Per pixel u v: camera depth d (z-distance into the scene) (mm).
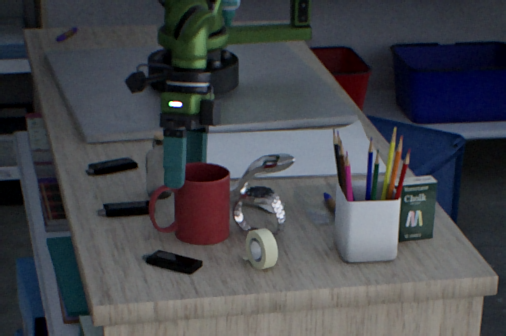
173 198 2244
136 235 2115
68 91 2633
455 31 5086
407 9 5006
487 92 4744
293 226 2163
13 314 3949
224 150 2422
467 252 2099
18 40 4415
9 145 4507
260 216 2192
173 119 2062
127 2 4768
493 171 5026
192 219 2073
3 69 4389
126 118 2514
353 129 2524
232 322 1979
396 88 4899
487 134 4734
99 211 2171
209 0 2099
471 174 4994
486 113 4788
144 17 4805
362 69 4704
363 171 2357
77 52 2847
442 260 2072
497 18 5100
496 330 3958
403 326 2047
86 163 2364
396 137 4371
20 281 3120
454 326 2067
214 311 1951
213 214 2072
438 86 4696
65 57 2816
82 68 2757
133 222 2156
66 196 2237
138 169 2348
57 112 2580
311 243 2110
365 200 2051
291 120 2534
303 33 2737
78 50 2859
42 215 2705
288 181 2323
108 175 2320
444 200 4371
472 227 4584
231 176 2319
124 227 2139
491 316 4032
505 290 4183
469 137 4724
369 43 5032
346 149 2445
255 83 2710
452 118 4774
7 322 3906
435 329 2062
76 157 2387
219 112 2068
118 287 1960
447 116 4766
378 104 4938
